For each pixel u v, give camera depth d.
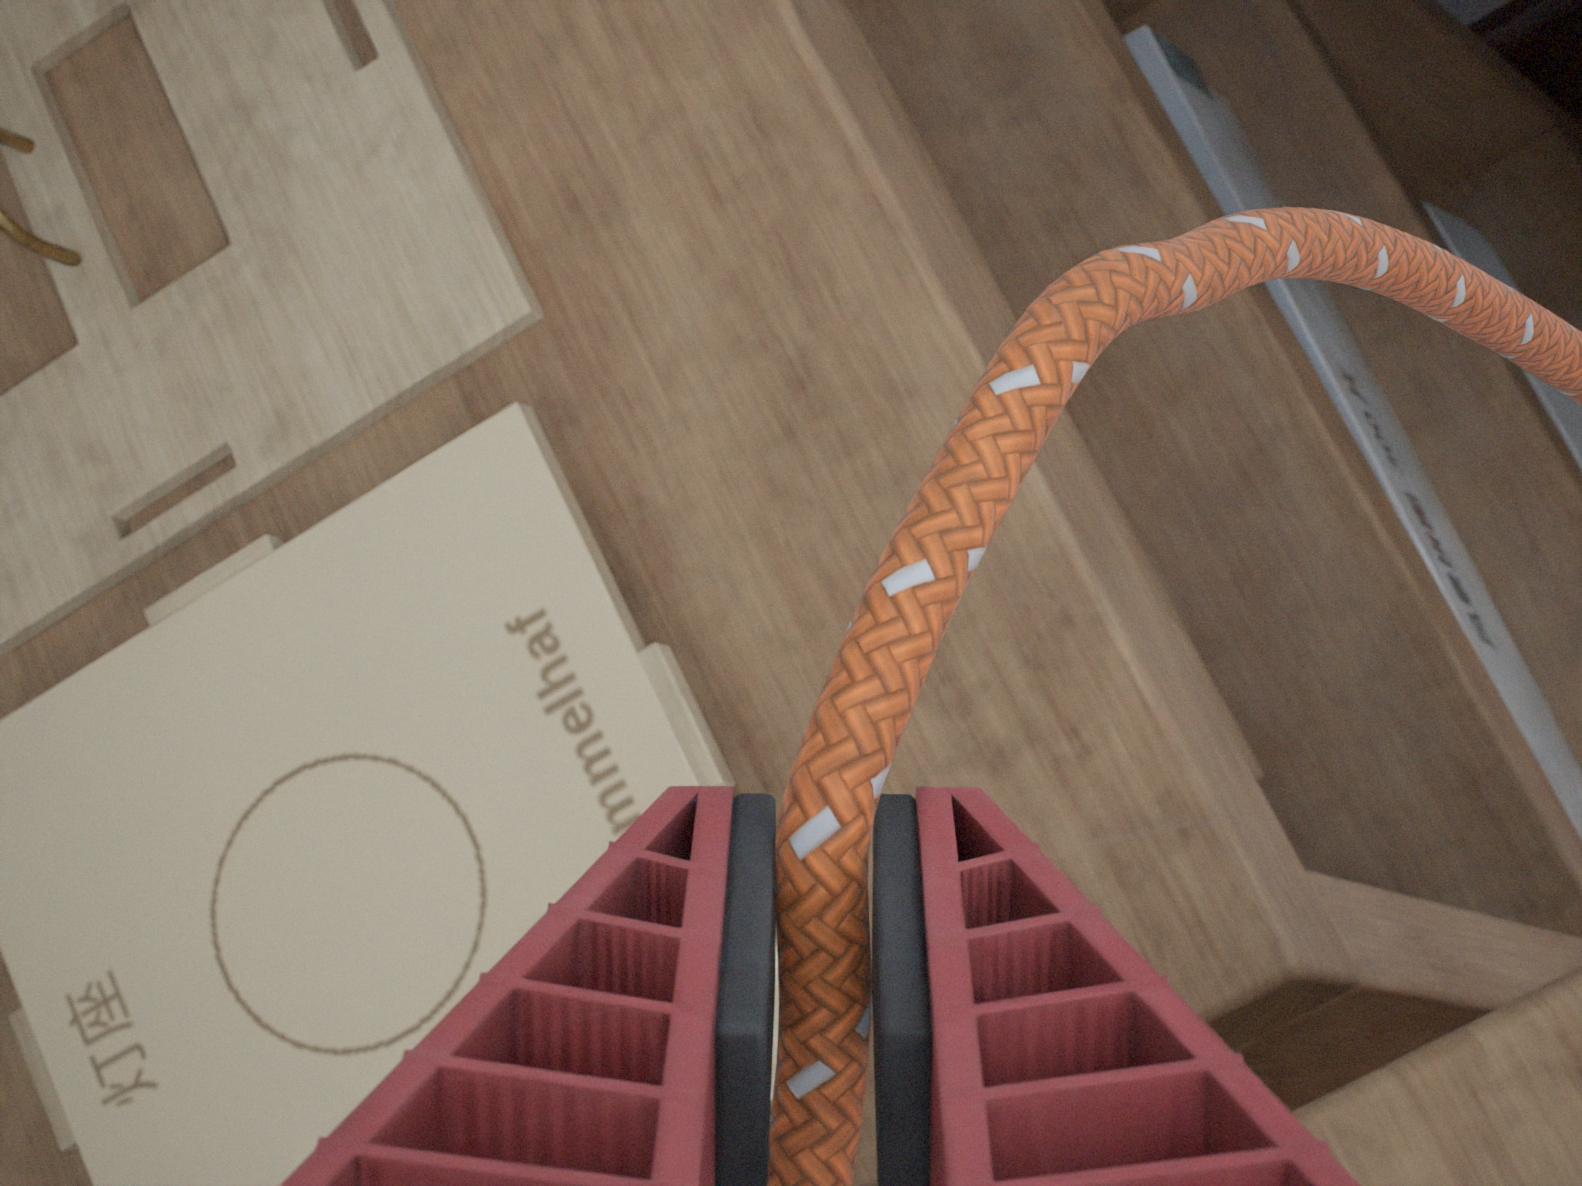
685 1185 0.137
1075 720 0.477
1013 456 0.187
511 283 0.522
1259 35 0.952
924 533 0.184
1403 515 0.857
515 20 0.535
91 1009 0.520
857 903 0.180
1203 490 0.717
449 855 0.499
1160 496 0.721
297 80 0.546
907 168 0.517
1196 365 0.722
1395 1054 0.522
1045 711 0.480
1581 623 0.887
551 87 0.530
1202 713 0.484
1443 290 0.232
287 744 0.513
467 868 0.497
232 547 0.541
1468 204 1.136
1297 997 0.469
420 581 0.508
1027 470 0.188
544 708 0.496
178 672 0.524
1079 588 0.480
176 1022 0.514
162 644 0.526
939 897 0.171
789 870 0.180
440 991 0.496
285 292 0.540
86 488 0.550
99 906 0.523
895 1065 0.158
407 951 0.499
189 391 0.544
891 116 0.526
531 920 0.491
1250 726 0.704
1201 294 0.202
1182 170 0.734
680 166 0.518
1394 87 1.065
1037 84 0.748
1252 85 0.950
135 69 0.565
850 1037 0.182
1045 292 0.194
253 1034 0.508
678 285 0.515
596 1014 0.157
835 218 0.506
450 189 0.530
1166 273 0.198
